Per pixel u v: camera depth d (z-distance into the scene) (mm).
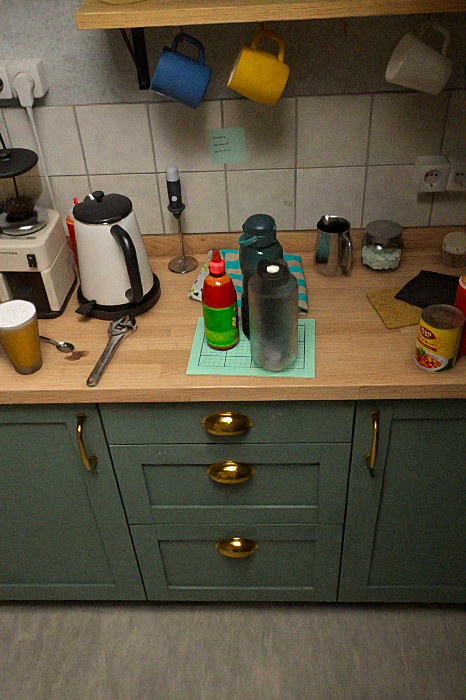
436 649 1722
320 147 1392
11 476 1448
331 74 1307
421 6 1032
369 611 1809
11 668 1743
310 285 1441
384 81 1312
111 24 1064
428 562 1606
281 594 1712
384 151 1393
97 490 1457
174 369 1253
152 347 1307
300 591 1699
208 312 1223
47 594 1753
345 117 1349
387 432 1303
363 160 1407
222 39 1272
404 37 1151
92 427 1324
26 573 1704
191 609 1841
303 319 1346
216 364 1254
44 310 1394
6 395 1243
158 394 1227
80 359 1290
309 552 1597
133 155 1418
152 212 1505
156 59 1300
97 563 1662
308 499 1464
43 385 1238
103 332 1352
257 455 1362
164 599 1749
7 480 1457
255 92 1157
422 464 1374
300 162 1415
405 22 1242
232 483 1437
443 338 1154
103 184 1465
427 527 1514
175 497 1476
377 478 1396
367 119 1350
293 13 1044
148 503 1481
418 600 1706
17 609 1869
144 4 1081
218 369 1242
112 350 1291
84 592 1740
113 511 1505
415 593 1685
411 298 1370
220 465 1379
